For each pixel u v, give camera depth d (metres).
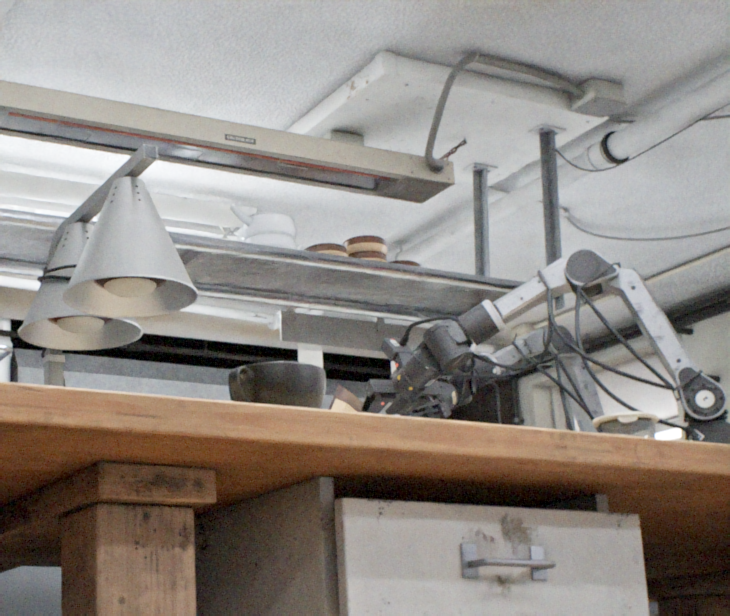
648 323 2.122
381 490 1.659
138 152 2.184
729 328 5.153
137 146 3.240
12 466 1.454
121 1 2.967
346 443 1.383
